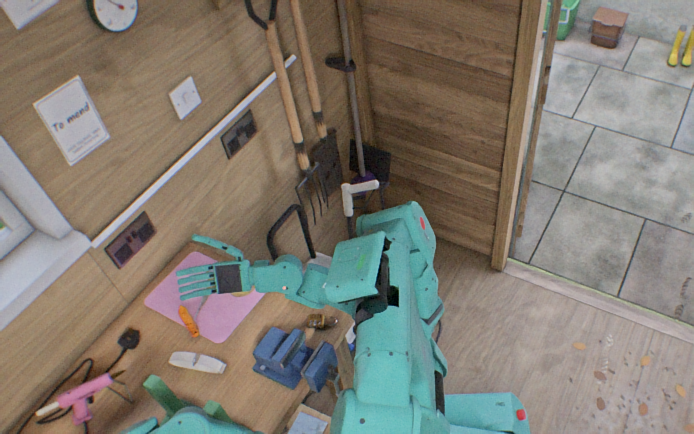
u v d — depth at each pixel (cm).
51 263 135.4
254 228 213.7
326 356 145.6
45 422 147.6
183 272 140.2
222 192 189.9
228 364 157.8
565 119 355.4
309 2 196.3
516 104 208.7
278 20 185.2
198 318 166.1
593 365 257.6
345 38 201.6
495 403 206.7
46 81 124.1
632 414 244.3
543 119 355.3
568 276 286.0
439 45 212.3
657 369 256.6
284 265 142.6
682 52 397.0
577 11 415.4
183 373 156.2
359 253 102.5
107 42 133.8
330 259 237.0
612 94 370.0
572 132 348.4
